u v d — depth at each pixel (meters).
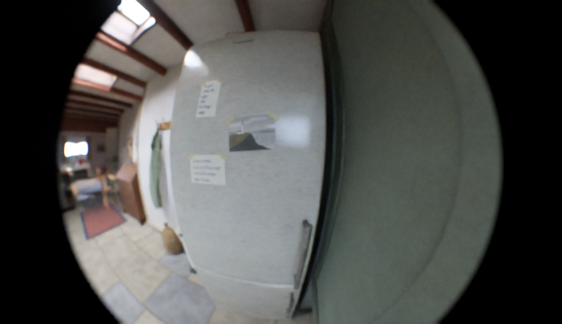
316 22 0.570
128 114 1.404
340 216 0.309
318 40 0.289
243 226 0.367
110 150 1.427
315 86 0.311
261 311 0.442
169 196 1.087
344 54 0.250
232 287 0.417
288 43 0.297
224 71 0.318
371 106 0.175
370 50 0.131
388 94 0.122
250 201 0.356
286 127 0.329
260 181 0.348
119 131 1.469
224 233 0.376
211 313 0.424
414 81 0.068
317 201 0.345
